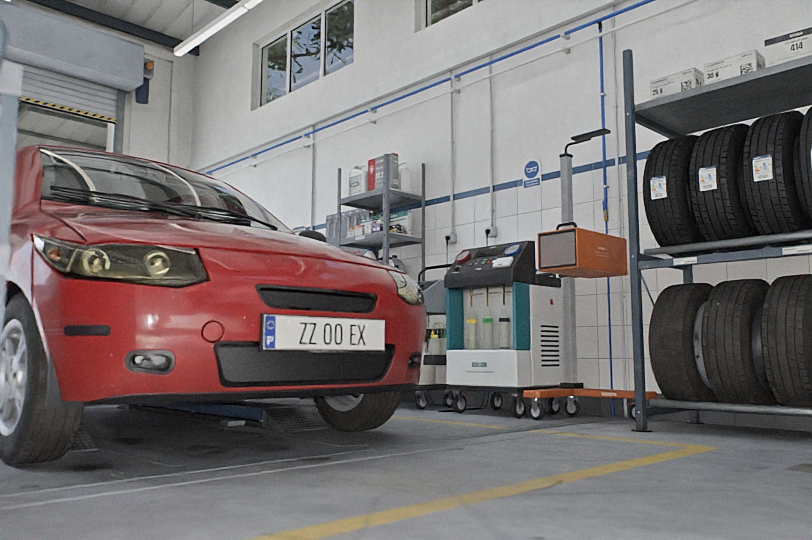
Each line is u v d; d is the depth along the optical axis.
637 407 3.358
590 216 4.387
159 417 4.038
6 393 2.356
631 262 3.445
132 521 1.524
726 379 3.115
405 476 2.087
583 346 4.344
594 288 4.323
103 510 1.632
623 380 4.101
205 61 8.514
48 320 2.107
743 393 3.108
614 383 4.170
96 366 2.051
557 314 4.326
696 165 3.271
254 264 2.284
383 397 3.138
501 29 5.063
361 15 6.301
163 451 2.622
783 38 3.129
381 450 2.654
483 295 4.406
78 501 1.732
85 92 7.713
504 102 4.983
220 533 1.421
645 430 3.341
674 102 3.421
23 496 1.795
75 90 7.639
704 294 3.406
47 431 2.182
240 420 3.562
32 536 1.401
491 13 5.148
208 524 1.496
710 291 3.461
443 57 5.479
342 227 6.210
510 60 4.976
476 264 4.309
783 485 1.971
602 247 3.885
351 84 6.323
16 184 2.960
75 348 2.058
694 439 3.040
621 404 4.125
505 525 1.491
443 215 5.331
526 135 4.813
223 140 8.009
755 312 3.380
